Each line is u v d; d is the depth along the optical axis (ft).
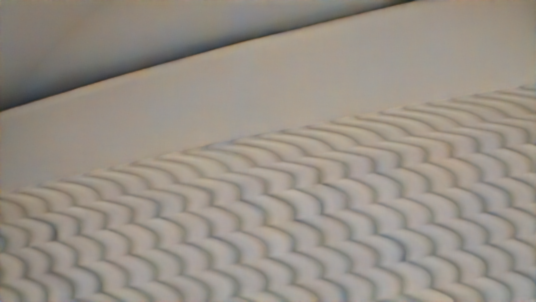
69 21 0.445
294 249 0.261
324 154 0.277
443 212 0.263
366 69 0.490
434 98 0.501
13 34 0.438
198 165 0.283
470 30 0.508
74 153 0.447
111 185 0.281
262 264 0.259
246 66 0.472
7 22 0.437
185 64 0.463
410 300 0.256
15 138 0.439
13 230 0.269
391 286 0.257
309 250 0.260
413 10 0.498
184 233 0.264
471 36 0.508
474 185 0.266
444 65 0.503
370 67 0.491
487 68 0.511
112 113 0.452
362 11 0.501
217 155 0.286
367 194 0.266
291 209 0.266
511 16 0.515
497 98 0.292
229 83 0.469
